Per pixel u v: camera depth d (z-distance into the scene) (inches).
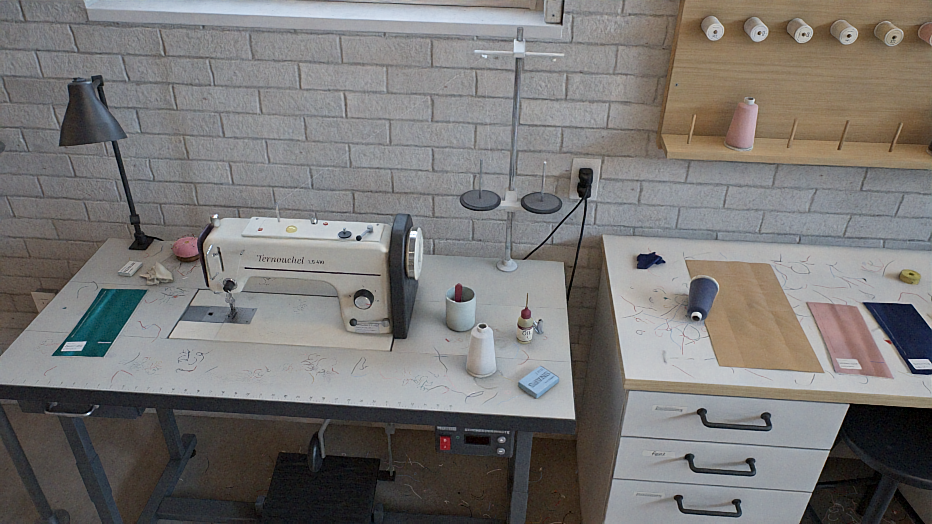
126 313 65.18
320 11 66.85
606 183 72.63
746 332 61.89
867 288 67.71
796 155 63.91
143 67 69.30
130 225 79.51
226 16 65.86
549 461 90.16
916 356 59.65
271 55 67.74
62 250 82.06
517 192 73.90
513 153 65.42
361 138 71.78
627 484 63.97
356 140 71.94
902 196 71.19
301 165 73.92
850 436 66.15
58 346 61.53
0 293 86.22
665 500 64.78
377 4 69.20
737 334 61.69
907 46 61.54
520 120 69.56
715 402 57.88
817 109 65.07
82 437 65.54
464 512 83.74
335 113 70.50
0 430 72.52
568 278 79.33
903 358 59.41
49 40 68.49
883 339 61.57
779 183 71.32
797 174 70.67
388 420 56.85
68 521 81.86
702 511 63.03
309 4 68.78
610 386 66.74
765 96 64.74
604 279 74.27
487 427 56.51
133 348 61.45
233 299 64.41
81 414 59.42
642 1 62.75
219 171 74.98
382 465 89.22
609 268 69.78
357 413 56.66
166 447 91.10
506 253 71.47
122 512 83.11
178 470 85.55
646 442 60.92
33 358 60.24
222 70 68.90
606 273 70.31
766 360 59.00
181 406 57.60
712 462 61.68
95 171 76.03
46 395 57.95
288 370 59.48
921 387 56.79
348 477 81.27
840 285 68.04
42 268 83.69
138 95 70.93
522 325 63.17
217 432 93.27
